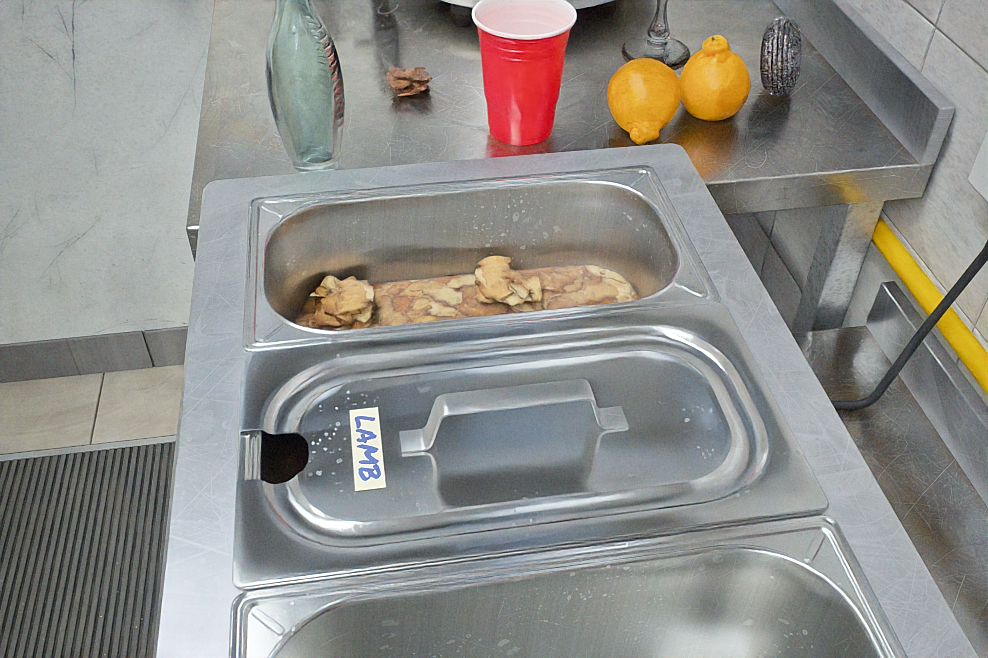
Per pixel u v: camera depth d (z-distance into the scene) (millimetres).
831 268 995
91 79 1547
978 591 793
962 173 879
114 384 1931
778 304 1304
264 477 555
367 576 494
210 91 999
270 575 491
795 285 1246
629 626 535
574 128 950
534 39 837
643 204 755
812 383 603
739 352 617
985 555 819
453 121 958
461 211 767
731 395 597
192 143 1651
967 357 850
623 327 635
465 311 767
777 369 612
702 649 561
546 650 536
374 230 764
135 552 1637
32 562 1620
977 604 783
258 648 466
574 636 532
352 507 532
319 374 607
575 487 543
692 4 1168
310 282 771
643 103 896
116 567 1614
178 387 1927
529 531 513
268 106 977
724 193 891
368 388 599
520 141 920
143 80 1562
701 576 519
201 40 1533
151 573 1606
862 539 516
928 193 934
